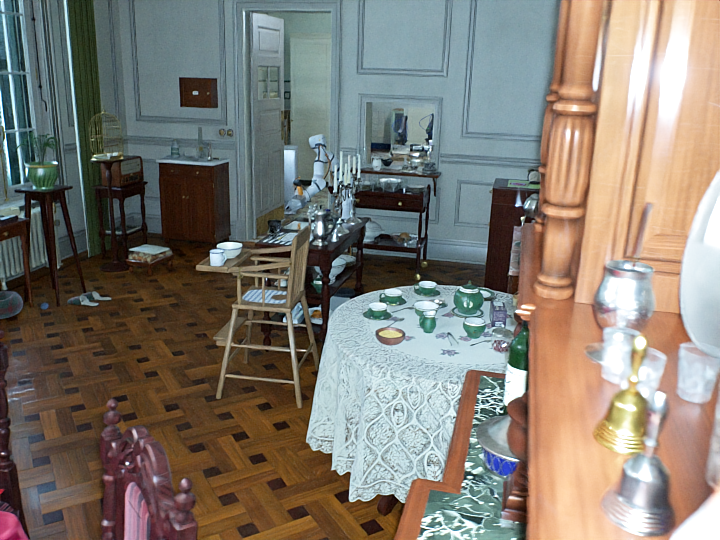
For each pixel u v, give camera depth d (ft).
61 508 8.968
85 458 10.139
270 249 12.615
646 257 3.308
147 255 18.964
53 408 11.579
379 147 52.386
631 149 3.160
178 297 17.384
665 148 3.136
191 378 12.885
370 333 9.050
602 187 3.270
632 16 3.026
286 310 11.641
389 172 20.459
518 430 3.762
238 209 22.923
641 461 1.719
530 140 19.936
